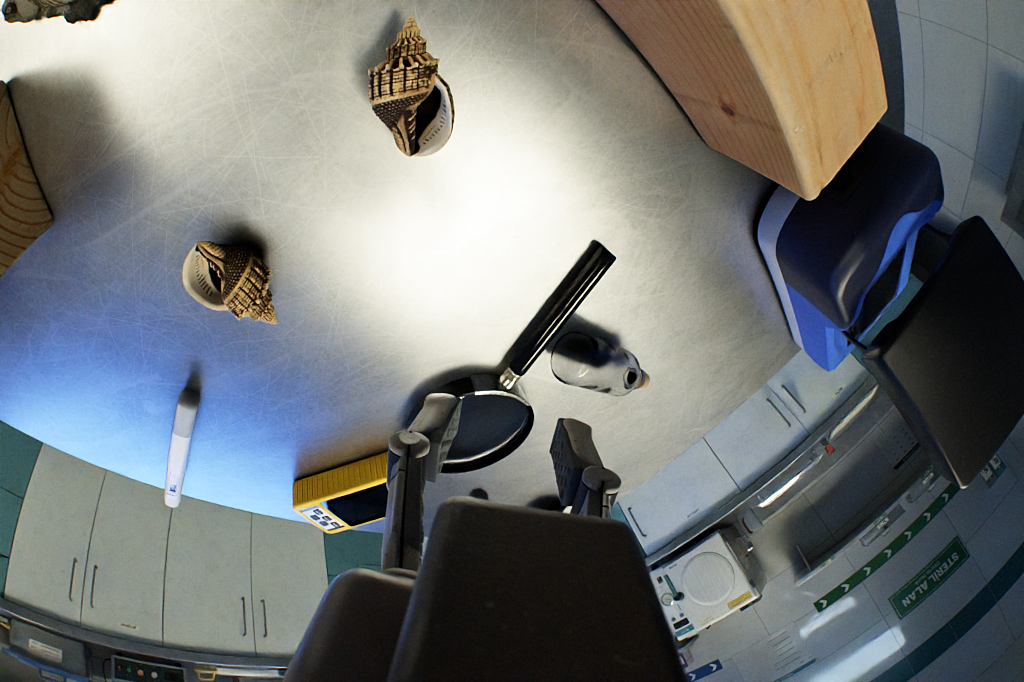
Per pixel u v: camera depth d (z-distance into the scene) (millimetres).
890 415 1512
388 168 160
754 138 146
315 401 237
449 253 204
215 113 108
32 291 92
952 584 915
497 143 171
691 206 240
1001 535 791
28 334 100
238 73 102
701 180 227
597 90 166
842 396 1296
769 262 296
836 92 106
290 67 111
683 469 1680
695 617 1382
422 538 70
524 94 157
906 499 1227
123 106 80
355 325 211
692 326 339
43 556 478
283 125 126
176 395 185
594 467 109
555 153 184
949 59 542
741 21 81
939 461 192
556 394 331
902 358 200
